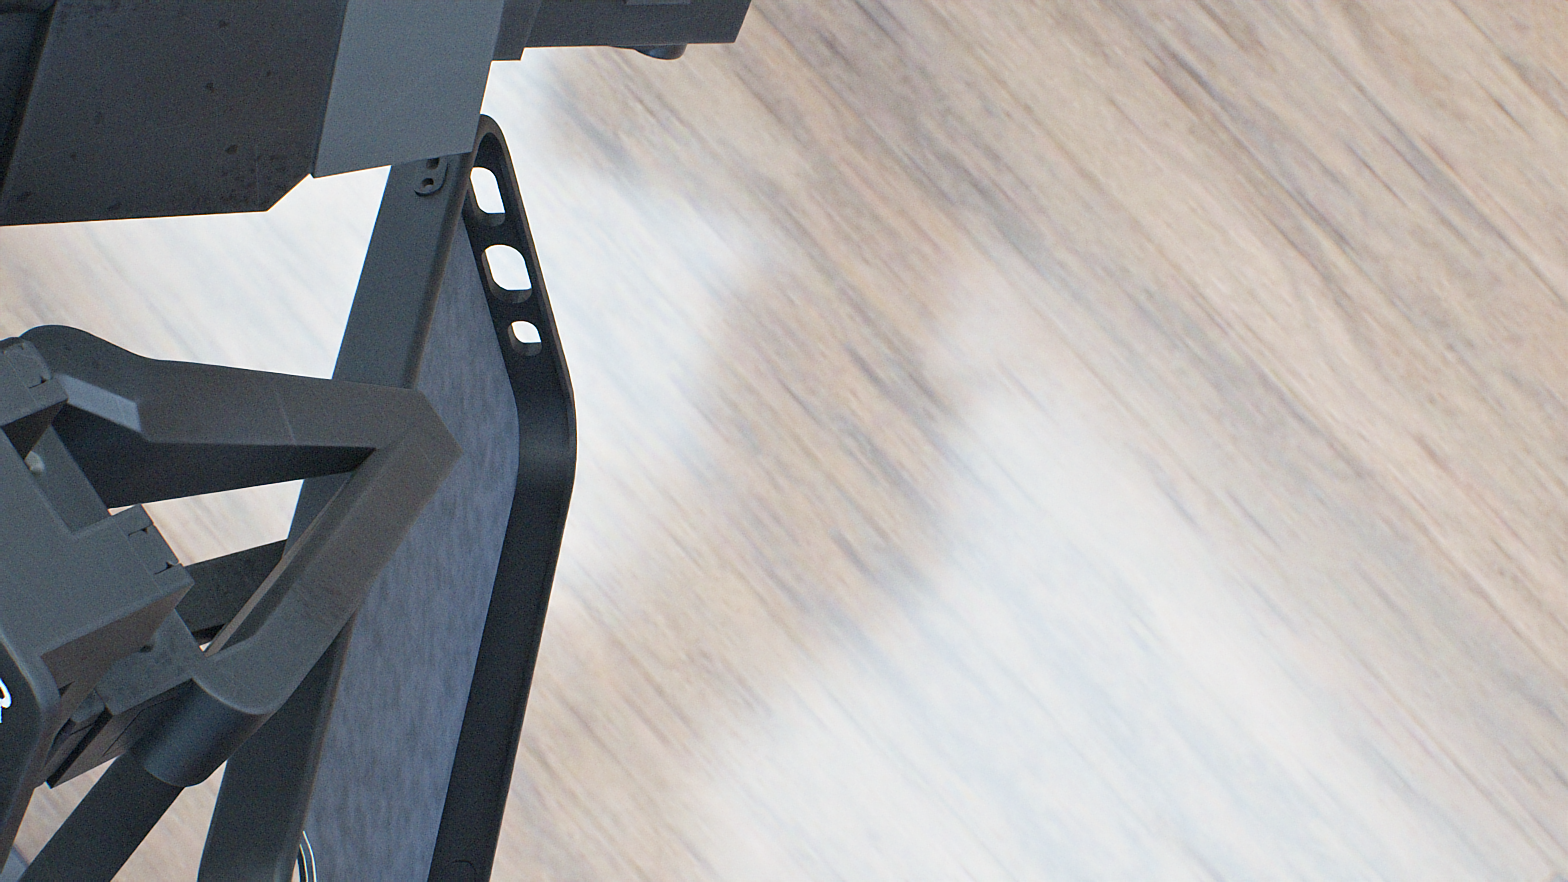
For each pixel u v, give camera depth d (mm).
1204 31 728
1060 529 708
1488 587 700
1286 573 703
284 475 491
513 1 477
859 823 698
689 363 720
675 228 726
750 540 711
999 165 724
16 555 399
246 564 535
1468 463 705
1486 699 695
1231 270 717
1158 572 705
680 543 712
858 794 699
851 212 724
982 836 696
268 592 456
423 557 551
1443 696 696
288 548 498
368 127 477
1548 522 702
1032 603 705
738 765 702
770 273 723
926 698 702
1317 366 711
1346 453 707
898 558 709
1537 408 706
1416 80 722
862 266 722
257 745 476
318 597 459
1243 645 700
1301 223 718
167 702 443
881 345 718
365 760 523
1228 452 709
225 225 733
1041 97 727
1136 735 698
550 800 703
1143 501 708
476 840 555
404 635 542
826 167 727
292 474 492
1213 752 696
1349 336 712
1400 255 715
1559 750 692
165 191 465
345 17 463
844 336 719
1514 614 698
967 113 727
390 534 482
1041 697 701
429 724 553
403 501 491
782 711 704
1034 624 704
